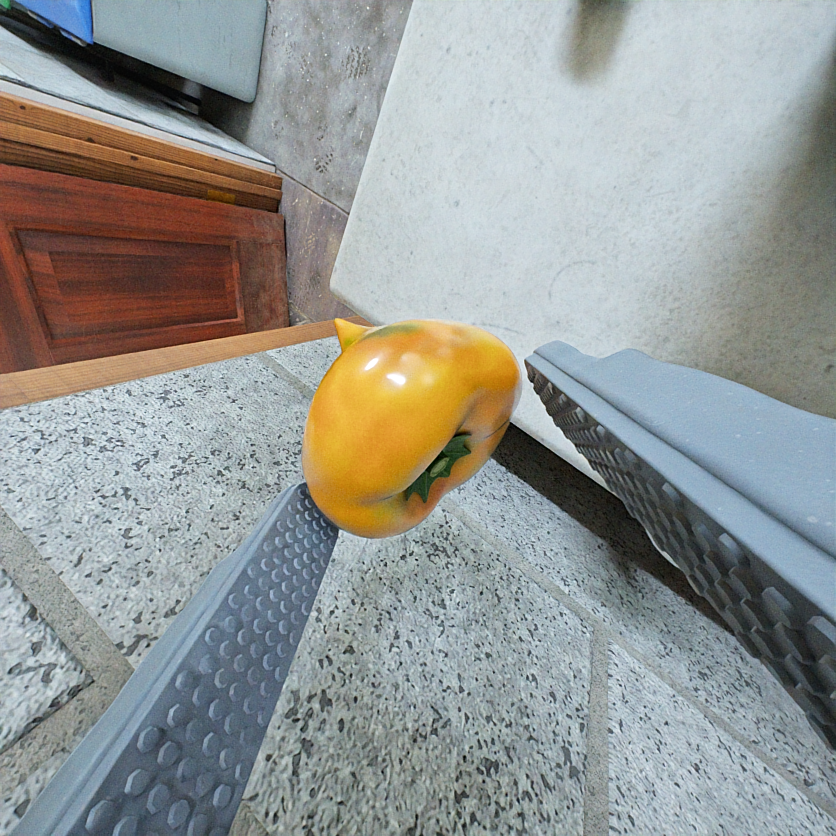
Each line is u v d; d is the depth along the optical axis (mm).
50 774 126
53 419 224
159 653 68
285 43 1151
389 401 83
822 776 265
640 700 249
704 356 239
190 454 246
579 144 233
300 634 89
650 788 208
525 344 291
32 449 205
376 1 993
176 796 54
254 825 137
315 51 1115
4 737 127
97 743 54
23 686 137
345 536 249
